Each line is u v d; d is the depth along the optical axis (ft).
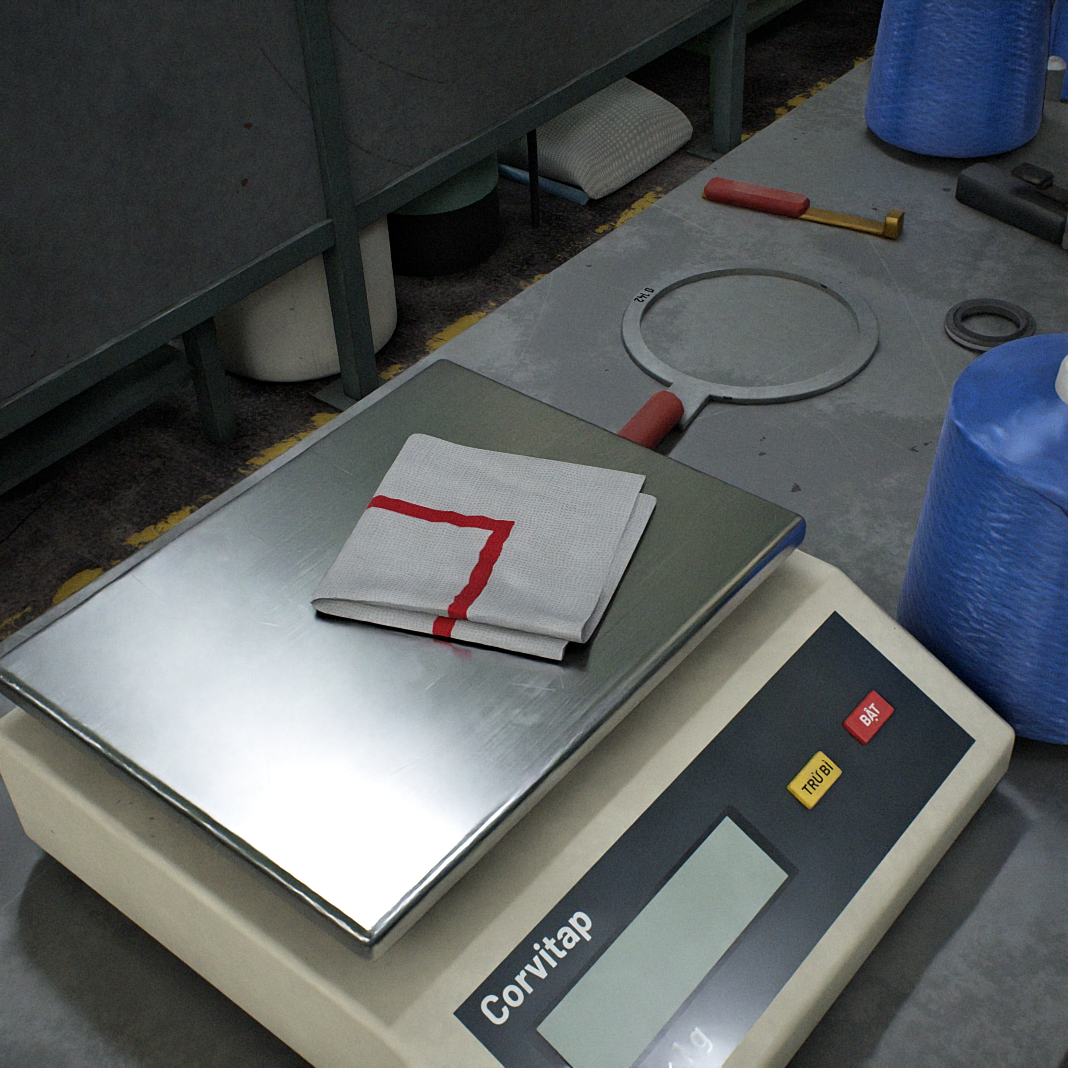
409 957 1.769
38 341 5.994
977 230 3.536
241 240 6.632
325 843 1.778
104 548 6.888
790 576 2.241
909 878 2.020
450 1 7.077
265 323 7.565
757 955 1.882
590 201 9.181
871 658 2.180
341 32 6.617
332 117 6.700
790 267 3.414
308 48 6.449
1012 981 2.026
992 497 2.123
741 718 2.058
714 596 2.072
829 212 3.600
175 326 6.477
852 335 3.223
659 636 2.017
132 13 5.746
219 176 6.393
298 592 2.114
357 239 7.133
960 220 3.574
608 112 9.280
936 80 3.643
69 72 5.631
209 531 2.224
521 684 1.960
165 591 2.128
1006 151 3.748
